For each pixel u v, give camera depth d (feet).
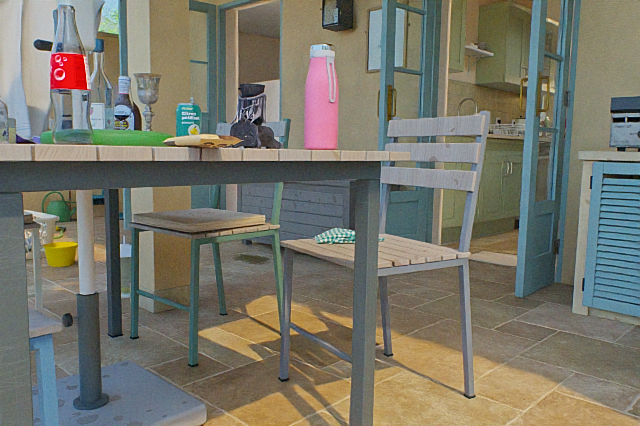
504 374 6.016
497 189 16.030
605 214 7.938
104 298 8.768
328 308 8.430
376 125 13.142
